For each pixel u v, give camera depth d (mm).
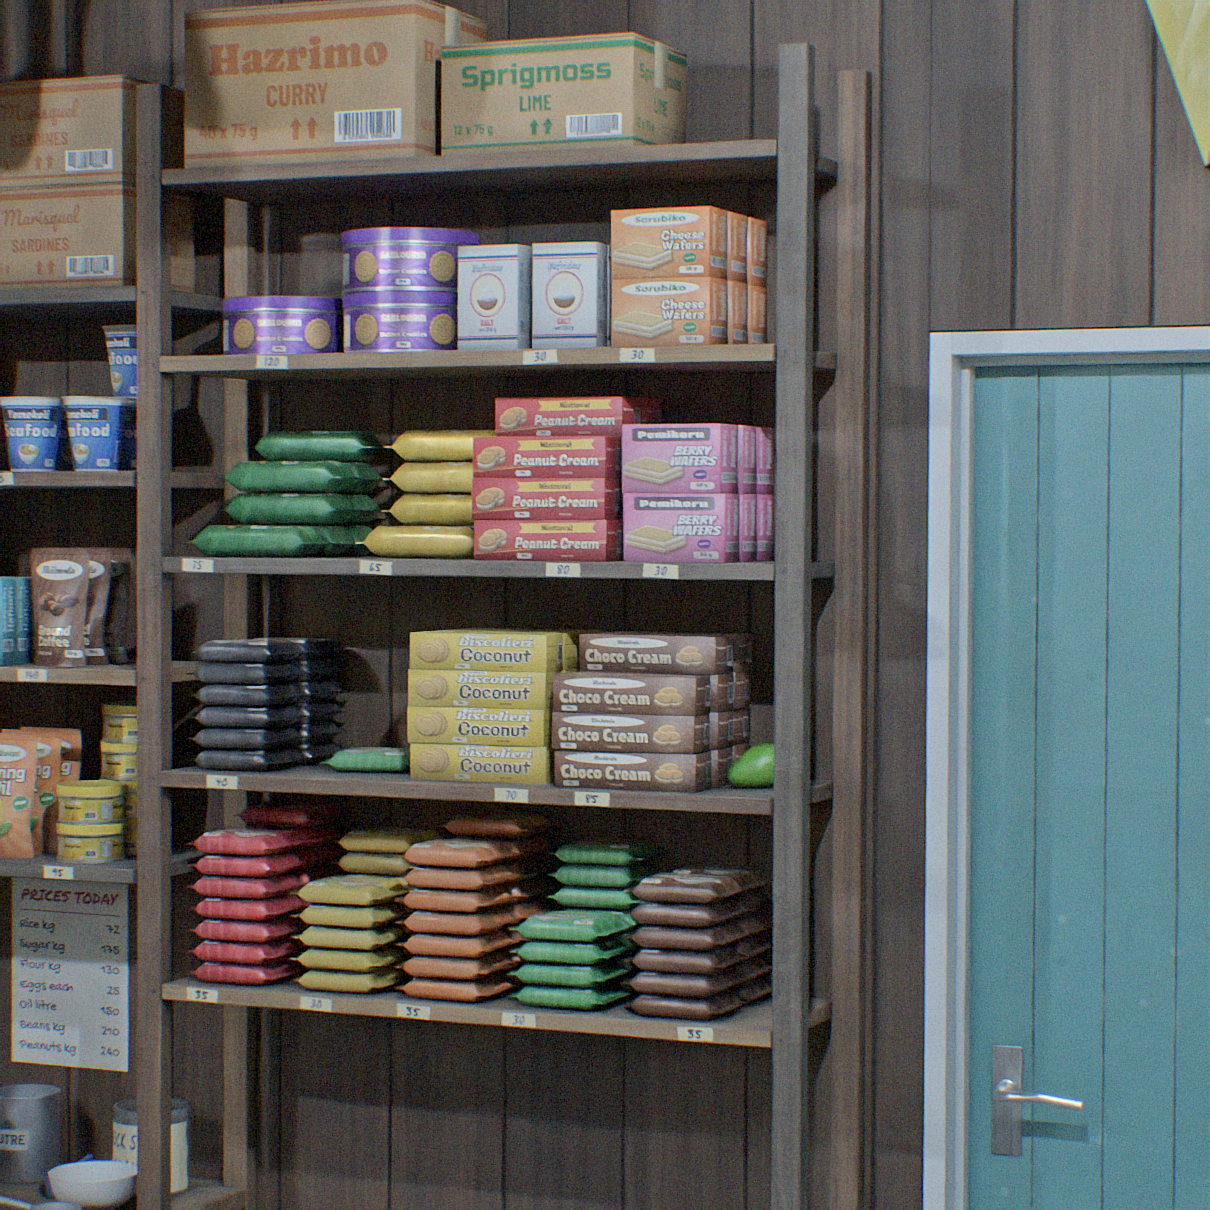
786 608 3659
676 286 3724
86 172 4084
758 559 3851
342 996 3935
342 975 3953
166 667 4037
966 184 3835
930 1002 3883
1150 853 3840
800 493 3647
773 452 3894
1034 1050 3909
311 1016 4259
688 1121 4026
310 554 4001
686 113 3916
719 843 3997
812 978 3949
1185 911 3823
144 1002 4048
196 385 4307
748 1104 3992
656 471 3750
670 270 3728
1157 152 3734
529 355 3783
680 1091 4030
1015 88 3810
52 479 4078
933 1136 3887
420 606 4170
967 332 3839
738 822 3985
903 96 3867
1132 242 3751
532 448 3808
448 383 4143
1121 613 3846
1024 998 3912
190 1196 4213
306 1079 4265
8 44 4420
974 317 3835
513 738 3860
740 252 3806
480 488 3836
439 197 4140
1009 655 3908
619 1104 4069
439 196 4125
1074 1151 3891
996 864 3923
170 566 4013
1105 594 3854
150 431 4020
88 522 4386
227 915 4015
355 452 4106
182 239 4205
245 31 3965
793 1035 3671
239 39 3969
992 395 3907
